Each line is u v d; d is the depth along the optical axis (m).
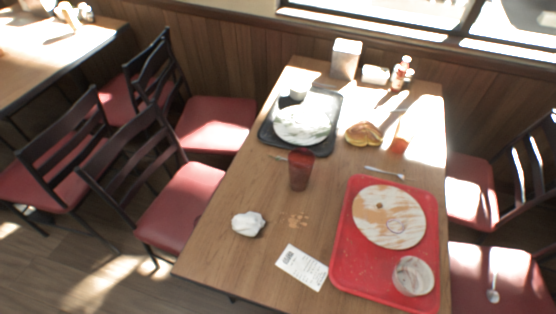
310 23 1.483
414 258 0.803
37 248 1.584
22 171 1.322
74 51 1.498
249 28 1.598
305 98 1.325
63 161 1.366
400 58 1.477
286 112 1.232
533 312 1.027
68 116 1.082
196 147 1.468
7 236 1.620
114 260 1.559
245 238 0.891
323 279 0.821
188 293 1.469
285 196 0.992
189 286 1.491
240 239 0.888
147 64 1.302
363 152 1.134
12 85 1.307
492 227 1.247
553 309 1.041
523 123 1.540
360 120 1.195
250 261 0.847
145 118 1.119
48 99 2.352
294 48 1.607
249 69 1.802
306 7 1.500
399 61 1.491
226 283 0.805
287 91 1.349
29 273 1.500
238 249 0.868
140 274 1.519
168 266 1.550
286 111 1.235
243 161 1.082
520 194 1.177
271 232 0.907
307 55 1.616
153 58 1.354
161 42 1.414
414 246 0.893
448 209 1.287
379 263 0.855
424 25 1.400
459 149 1.785
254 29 1.593
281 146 1.111
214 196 0.981
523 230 1.769
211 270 0.826
